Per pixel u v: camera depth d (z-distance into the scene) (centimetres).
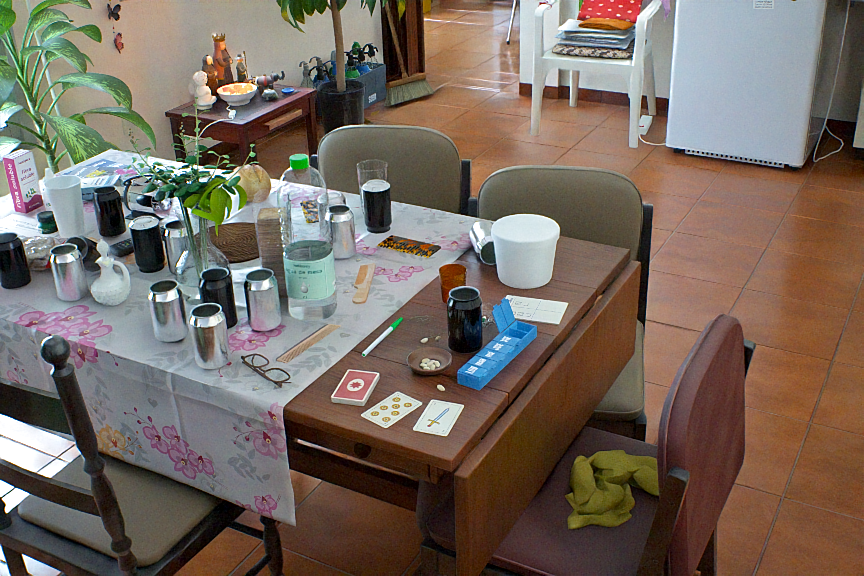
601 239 252.8
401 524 259.7
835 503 260.4
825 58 460.7
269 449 180.9
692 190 452.0
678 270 382.2
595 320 204.8
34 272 226.5
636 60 485.8
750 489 266.9
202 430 188.2
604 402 225.8
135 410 196.3
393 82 572.9
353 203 255.1
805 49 437.8
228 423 183.6
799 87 446.2
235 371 186.1
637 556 180.7
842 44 454.7
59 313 208.4
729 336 177.5
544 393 185.7
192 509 197.7
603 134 522.9
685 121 479.3
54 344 153.3
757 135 465.0
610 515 186.8
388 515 263.0
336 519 262.3
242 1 502.2
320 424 172.4
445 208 288.2
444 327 198.3
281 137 535.6
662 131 524.2
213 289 194.1
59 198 236.6
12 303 213.0
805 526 253.1
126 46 440.3
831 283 368.8
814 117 466.2
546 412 189.0
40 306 211.5
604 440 210.9
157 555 187.1
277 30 531.8
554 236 207.2
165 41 460.8
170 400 189.3
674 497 158.3
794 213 425.9
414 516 262.4
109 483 170.3
